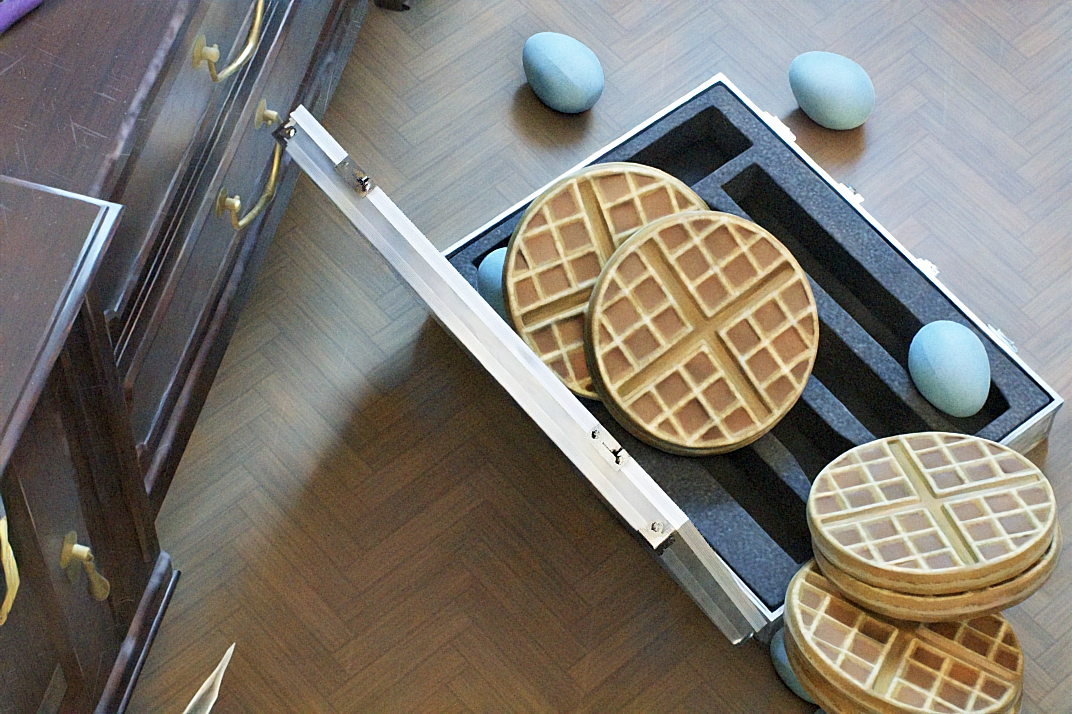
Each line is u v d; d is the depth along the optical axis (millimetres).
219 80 1517
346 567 1874
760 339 1843
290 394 1953
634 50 2145
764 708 1822
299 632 1844
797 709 1822
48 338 1236
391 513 1899
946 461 1817
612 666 1836
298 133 1668
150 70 1396
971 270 2033
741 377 1844
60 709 1482
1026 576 1723
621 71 2133
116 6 1419
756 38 2156
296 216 2043
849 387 1958
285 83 1725
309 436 1933
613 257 1820
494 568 1877
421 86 2118
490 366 1581
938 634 1753
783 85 2129
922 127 2109
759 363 1844
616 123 2103
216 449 1925
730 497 1850
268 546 1881
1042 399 1903
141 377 1559
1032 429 1905
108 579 1494
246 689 1819
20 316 1239
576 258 1847
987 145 2101
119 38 1406
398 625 1849
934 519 1759
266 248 1765
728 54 2146
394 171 2070
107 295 1450
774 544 1829
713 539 1830
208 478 1911
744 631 1773
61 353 1299
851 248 1972
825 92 2060
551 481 1918
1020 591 1719
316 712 1811
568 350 1846
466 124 2098
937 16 2174
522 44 2146
